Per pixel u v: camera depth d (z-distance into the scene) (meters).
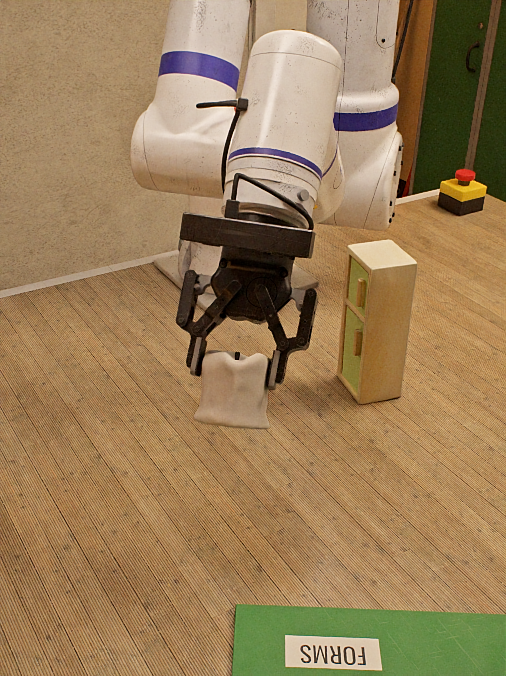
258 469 1.016
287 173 0.809
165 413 1.110
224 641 0.799
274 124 0.814
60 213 1.768
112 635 0.802
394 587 0.861
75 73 1.649
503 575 0.878
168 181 0.989
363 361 1.096
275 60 0.829
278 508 0.958
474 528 0.937
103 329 1.293
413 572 0.879
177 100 0.967
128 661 0.778
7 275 1.765
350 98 1.177
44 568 0.873
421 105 3.239
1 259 1.741
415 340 1.285
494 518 0.952
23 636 0.800
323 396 1.151
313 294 0.815
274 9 1.821
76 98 1.673
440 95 3.141
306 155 0.819
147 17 1.679
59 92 1.648
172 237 1.958
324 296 1.401
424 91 3.205
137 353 1.236
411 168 3.685
